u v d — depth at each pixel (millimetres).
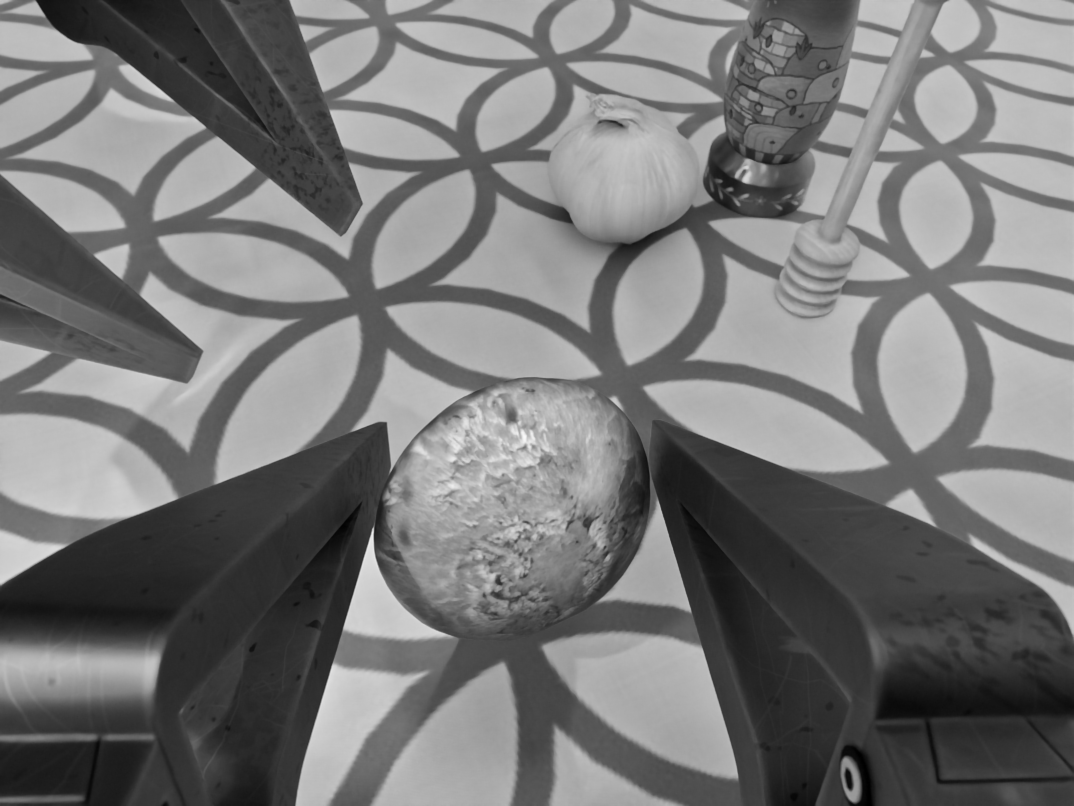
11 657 68
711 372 244
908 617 73
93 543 85
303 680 107
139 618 71
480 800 164
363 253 270
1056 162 329
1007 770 68
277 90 129
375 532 126
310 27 369
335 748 169
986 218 302
